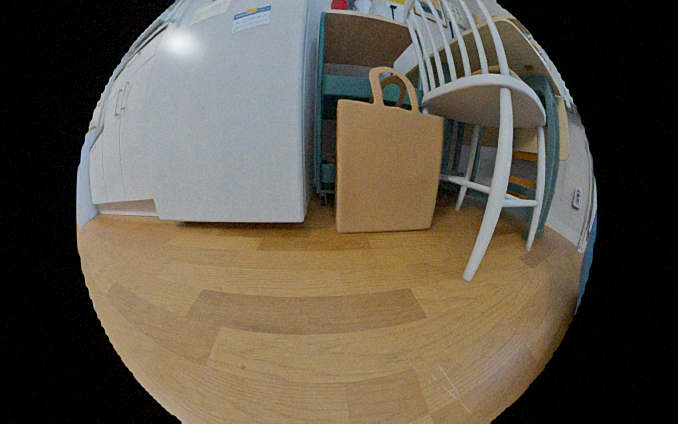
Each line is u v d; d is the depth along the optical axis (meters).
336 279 0.281
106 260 0.152
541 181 0.253
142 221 0.415
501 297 0.197
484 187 0.375
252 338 0.162
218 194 0.360
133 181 0.344
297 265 0.312
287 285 0.260
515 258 0.297
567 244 0.264
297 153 0.347
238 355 0.135
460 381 0.095
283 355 0.148
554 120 0.186
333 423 0.076
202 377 0.090
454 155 0.937
